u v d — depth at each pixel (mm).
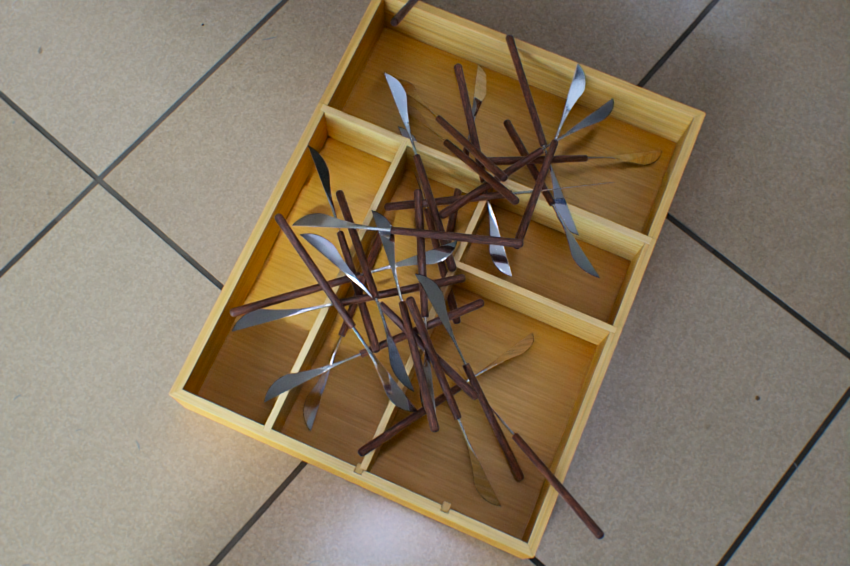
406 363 870
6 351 937
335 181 977
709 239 979
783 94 1026
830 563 892
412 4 936
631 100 961
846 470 916
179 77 1022
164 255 966
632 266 925
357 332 861
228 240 972
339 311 859
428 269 952
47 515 894
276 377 920
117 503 898
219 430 919
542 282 950
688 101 1022
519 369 926
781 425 928
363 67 1016
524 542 828
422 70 1017
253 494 902
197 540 890
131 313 949
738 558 892
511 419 912
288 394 865
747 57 1038
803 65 1036
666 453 919
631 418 927
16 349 938
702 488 910
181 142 1001
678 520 901
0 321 945
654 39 1043
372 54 1022
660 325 954
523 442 862
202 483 904
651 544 895
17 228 972
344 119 936
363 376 922
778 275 970
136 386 929
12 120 1005
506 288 892
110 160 994
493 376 923
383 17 1011
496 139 996
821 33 1048
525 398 918
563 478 843
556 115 1005
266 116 1011
